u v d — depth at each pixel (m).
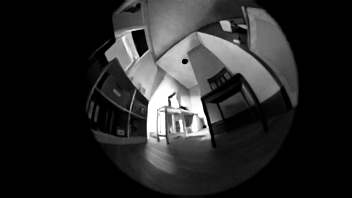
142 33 0.924
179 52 2.326
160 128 1.412
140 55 1.120
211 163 0.132
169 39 1.772
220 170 0.069
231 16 0.965
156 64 2.213
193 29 1.600
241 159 0.074
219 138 0.491
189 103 3.758
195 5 0.766
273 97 0.177
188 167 0.128
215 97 0.473
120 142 0.156
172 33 1.604
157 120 0.894
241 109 0.679
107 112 0.166
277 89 0.132
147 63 1.535
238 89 0.564
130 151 0.142
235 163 0.071
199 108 3.527
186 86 4.353
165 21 1.151
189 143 0.576
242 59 0.482
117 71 0.344
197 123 2.115
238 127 0.571
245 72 0.545
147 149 0.295
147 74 1.564
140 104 0.704
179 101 2.937
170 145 0.526
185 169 0.112
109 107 0.281
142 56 1.211
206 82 1.226
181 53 2.383
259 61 0.258
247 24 0.137
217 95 0.465
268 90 0.238
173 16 1.060
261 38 0.123
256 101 0.230
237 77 0.372
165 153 0.288
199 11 0.986
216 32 0.792
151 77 1.843
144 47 1.236
